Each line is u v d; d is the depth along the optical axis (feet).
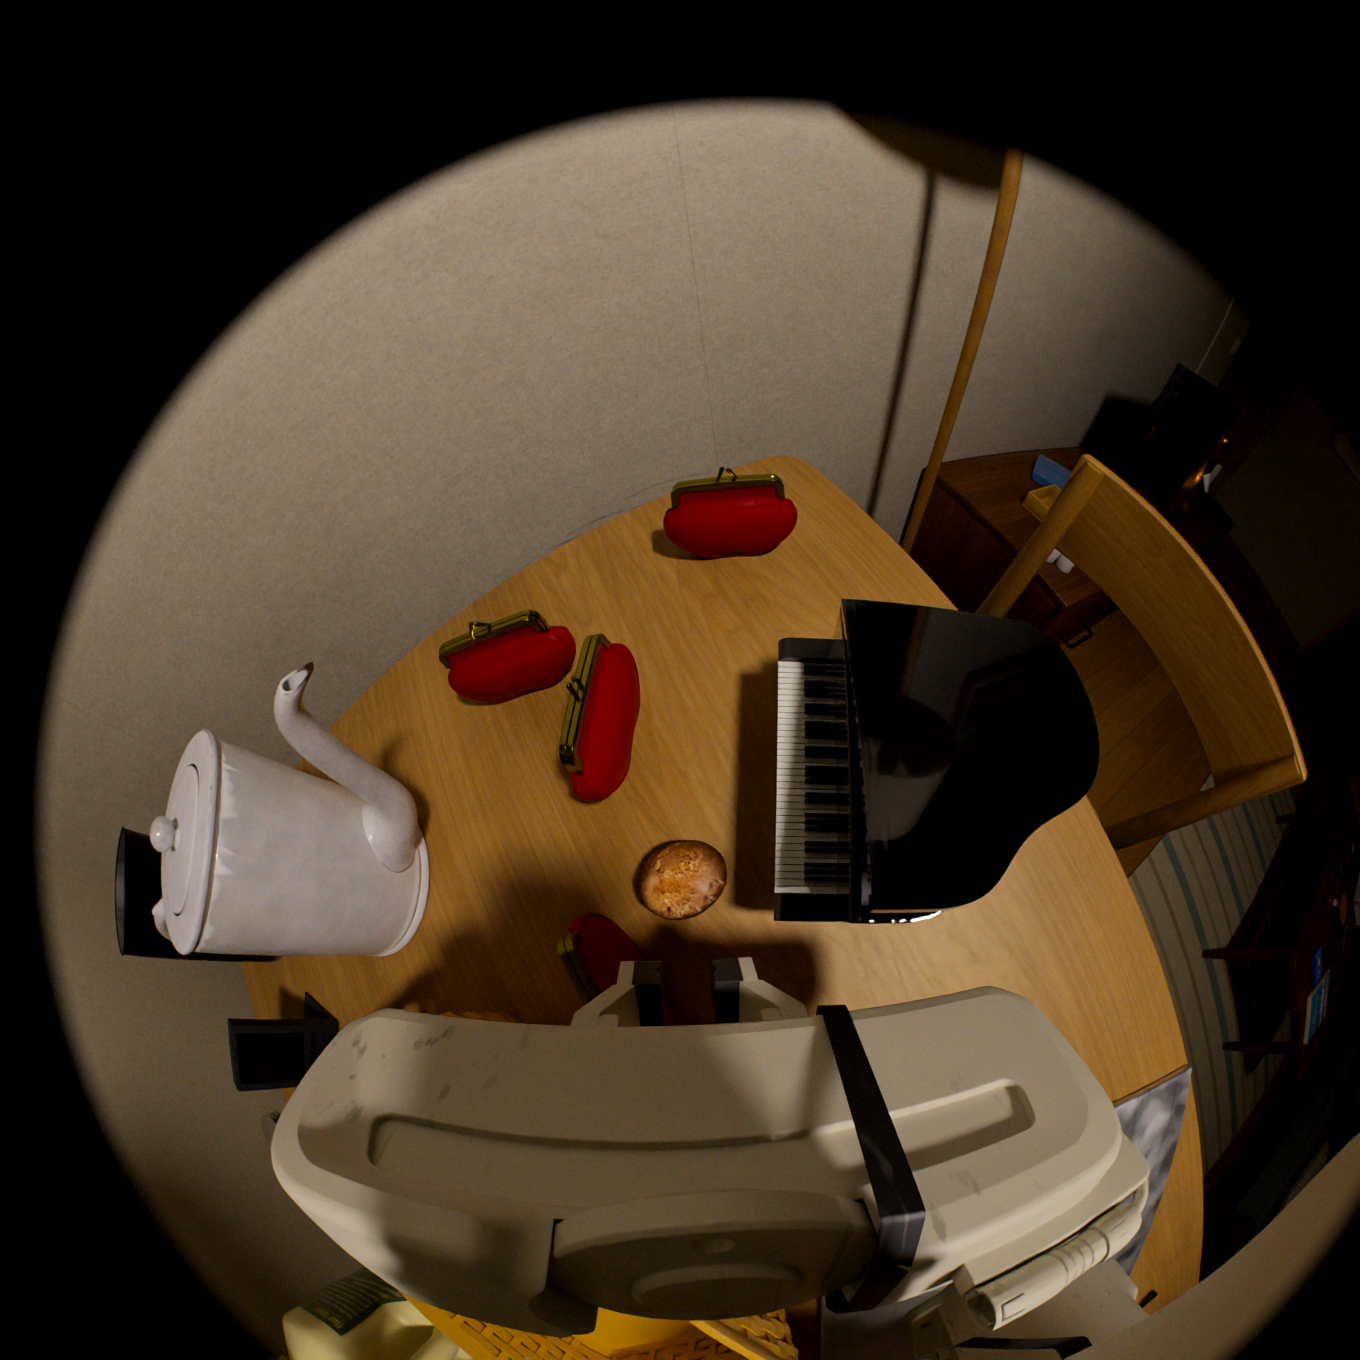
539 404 1.025
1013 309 0.984
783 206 0.441
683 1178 0.217
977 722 0.513
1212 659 0.909
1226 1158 2.197
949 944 0.817
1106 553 1.085
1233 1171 2.097
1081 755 0.492
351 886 0.631
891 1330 0.591
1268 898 2.828
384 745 0.952
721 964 0.499
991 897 0.830
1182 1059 0.713
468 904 0.865
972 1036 0.328
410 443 0.847
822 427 1.724
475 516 1.316
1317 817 2.198
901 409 1.729
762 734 0.909
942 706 0.524
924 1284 0.168
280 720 0.364
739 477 0.784
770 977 0.821
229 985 1.448
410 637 1.612
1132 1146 0.209
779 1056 0.319
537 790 0.906
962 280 0.826
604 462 1.434
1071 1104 0.233
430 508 1.145
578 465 1.382
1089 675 3.397
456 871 0.880
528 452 1.197
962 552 2.500
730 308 0.922
